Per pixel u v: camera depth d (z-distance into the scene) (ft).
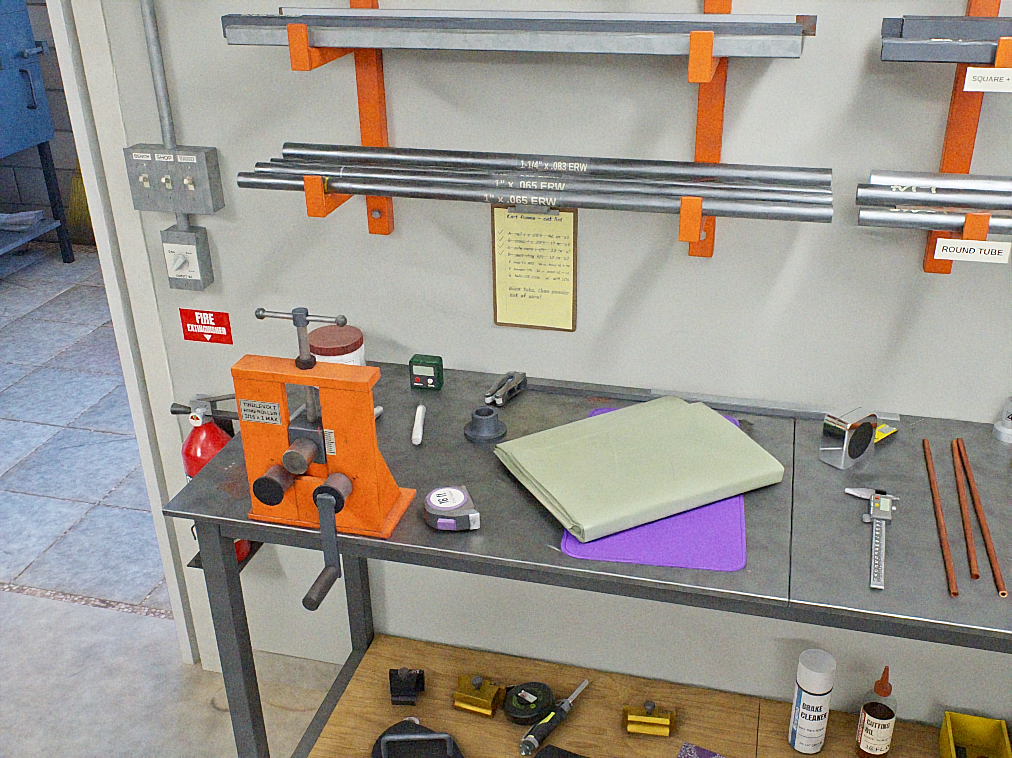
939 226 4.534
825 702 6.292
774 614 4.557
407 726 6.524
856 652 6.642
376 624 7.622
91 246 17.641
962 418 5.771
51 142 16.958
